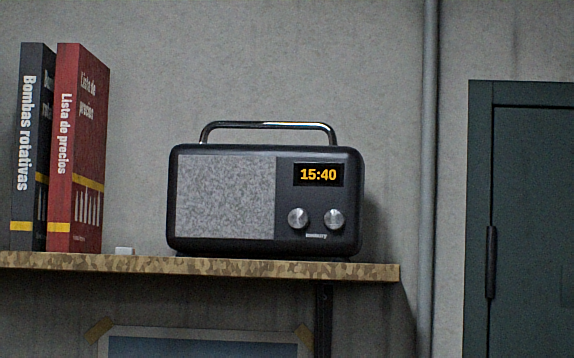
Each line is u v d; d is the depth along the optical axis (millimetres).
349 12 1786
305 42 1786
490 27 1770
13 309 1777
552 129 1752
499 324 1730
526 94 1757
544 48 1762
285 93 1781
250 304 1754
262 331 1748
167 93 1792
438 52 1771
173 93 1792
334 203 1612
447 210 1749
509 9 1771
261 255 1760
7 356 1771
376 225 1753
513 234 1741
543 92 1756
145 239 1774
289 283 1754
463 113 1760
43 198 1628
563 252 1734
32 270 1780
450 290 1737
